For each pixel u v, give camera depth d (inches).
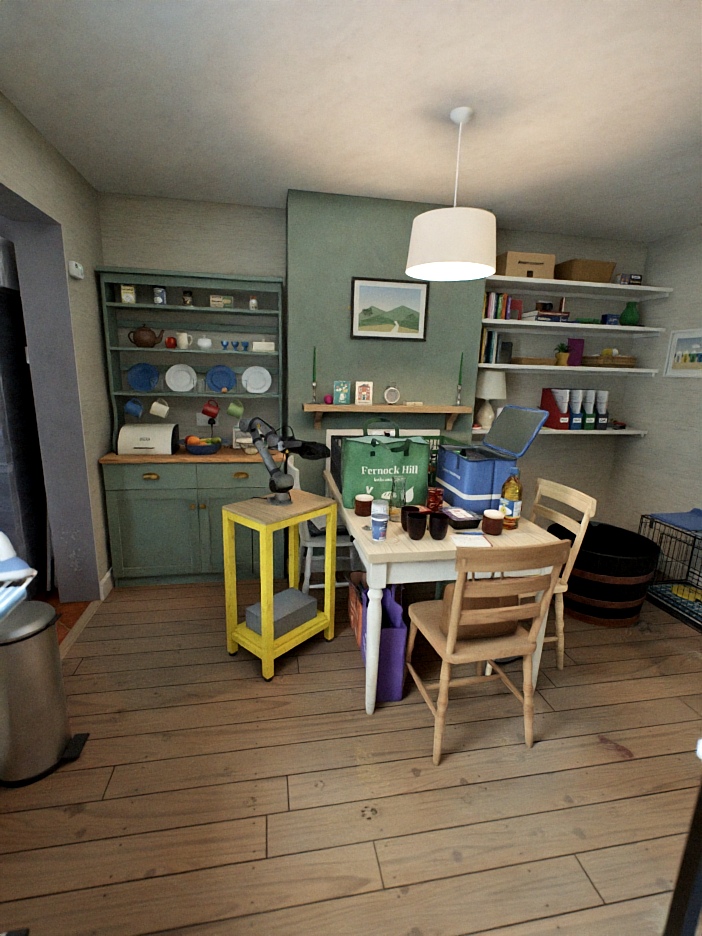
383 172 93.28
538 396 141.29
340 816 57.50
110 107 72.32
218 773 63.02
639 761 67.03
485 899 48.92
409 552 67.50
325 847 53.73
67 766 63.41
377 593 69.19
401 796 60.43
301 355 112.17
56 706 61.99
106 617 100.47
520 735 71.18
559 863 52.74
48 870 50.45
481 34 54.30
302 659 88.07
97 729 69.92
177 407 122.69
